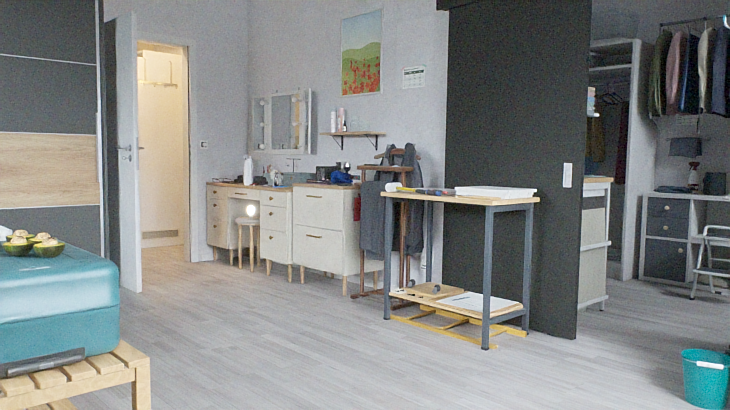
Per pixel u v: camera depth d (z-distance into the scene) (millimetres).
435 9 3946
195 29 5301
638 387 2617
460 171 3769
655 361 2957
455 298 3431
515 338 3298
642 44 4794
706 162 4871
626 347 3170
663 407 2409
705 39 4393
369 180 4299
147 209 6150
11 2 3799
